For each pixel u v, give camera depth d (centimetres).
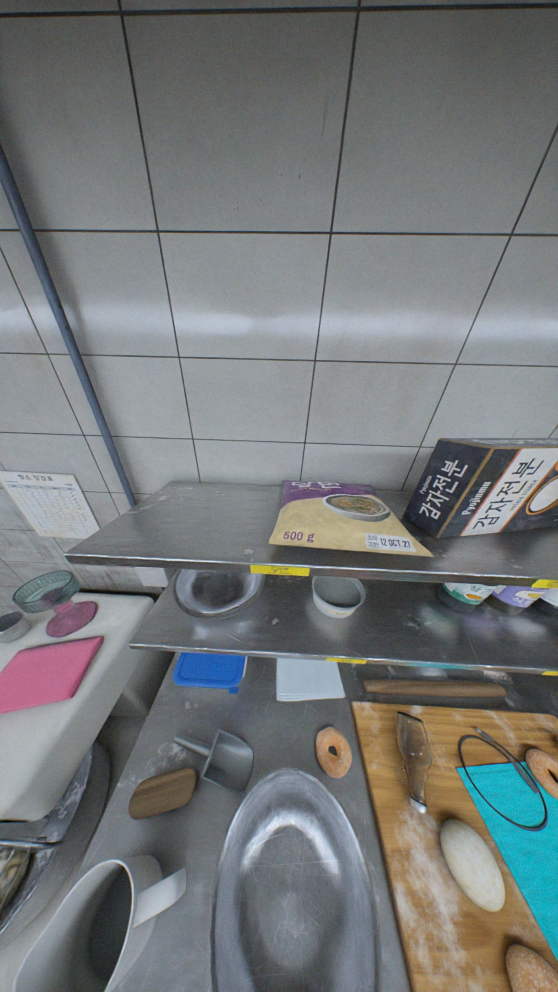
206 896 37.5
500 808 45.2
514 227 29.4
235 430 46.3
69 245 32.2
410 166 27.1
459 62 23.3
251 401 43.0
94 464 52.4
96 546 28.9
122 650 60.2
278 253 31.7
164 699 62.0
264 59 23.7
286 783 46.6
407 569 26.5
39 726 44.0
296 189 28.5
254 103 25.2
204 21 22.7
